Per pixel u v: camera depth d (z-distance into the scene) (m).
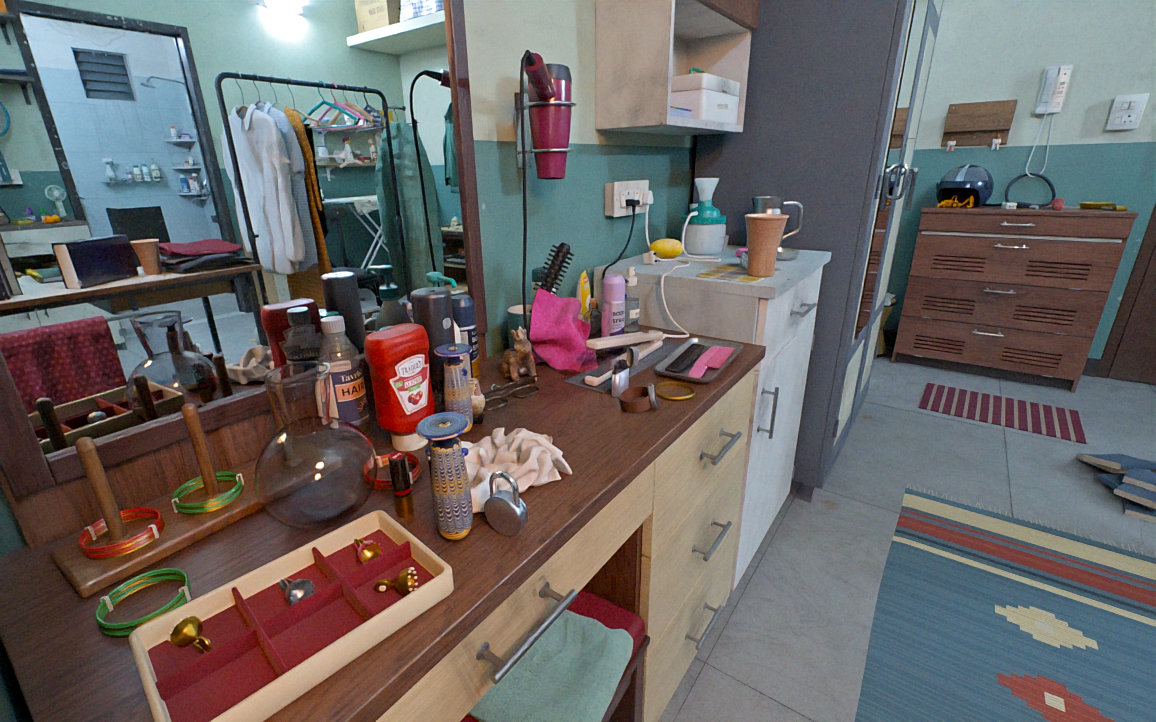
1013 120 2.659
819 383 1.625
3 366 0.488
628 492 0.709
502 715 0.647
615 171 1.342
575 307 1.020
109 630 0.432
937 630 1.291
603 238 1.356
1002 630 1.287
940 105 2.810
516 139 1.030
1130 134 2.438
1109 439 2.145
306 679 0.380
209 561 0.519
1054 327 2.530
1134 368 2.654
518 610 0.544
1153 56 2.332
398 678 0.398
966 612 1.340
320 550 0.508
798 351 1.434
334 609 0.450
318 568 0.497
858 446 2.137
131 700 0.383
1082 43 2.446
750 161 1.560
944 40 2.727
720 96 1.353
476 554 0.520
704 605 1.136
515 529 0.534
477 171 0.969
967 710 1.102
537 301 0.997
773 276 1.168
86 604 0.470
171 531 0.540
